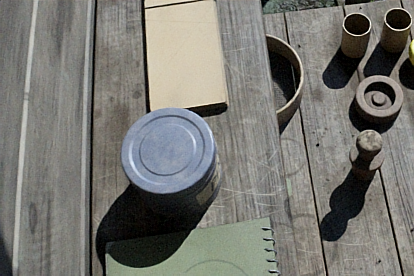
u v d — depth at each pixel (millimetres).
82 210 574
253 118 646
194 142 554
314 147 1084
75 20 637
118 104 645
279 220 589
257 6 724
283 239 579
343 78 1162
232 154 623
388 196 1042
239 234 568
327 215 1019
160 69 659
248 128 640
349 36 1133
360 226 1012
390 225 1016
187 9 703
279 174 615
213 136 572
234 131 637
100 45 683
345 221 1015
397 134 1106
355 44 1147
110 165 608
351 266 975
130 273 541
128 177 531
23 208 430
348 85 1155
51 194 494
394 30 1138
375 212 1026
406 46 1209
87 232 573
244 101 656
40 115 495
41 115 498
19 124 447
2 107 419
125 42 687
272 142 633
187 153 547
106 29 695
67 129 563
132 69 669
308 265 972
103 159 611
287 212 594
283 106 1123
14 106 442
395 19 1191
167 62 664
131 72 667
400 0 1274
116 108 642
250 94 661
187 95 644
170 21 693
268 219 577
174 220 583
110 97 649
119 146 620
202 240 562
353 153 1008
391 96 1132
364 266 976
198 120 565
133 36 692
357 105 1109
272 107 654
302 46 1196
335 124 1110
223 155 622
